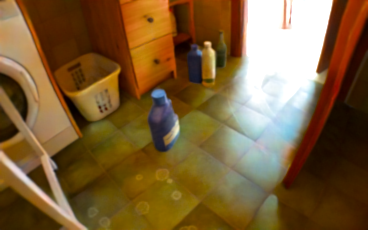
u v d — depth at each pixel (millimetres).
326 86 460
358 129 945
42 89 806
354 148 854
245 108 1171
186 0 1562
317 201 693
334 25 1153
